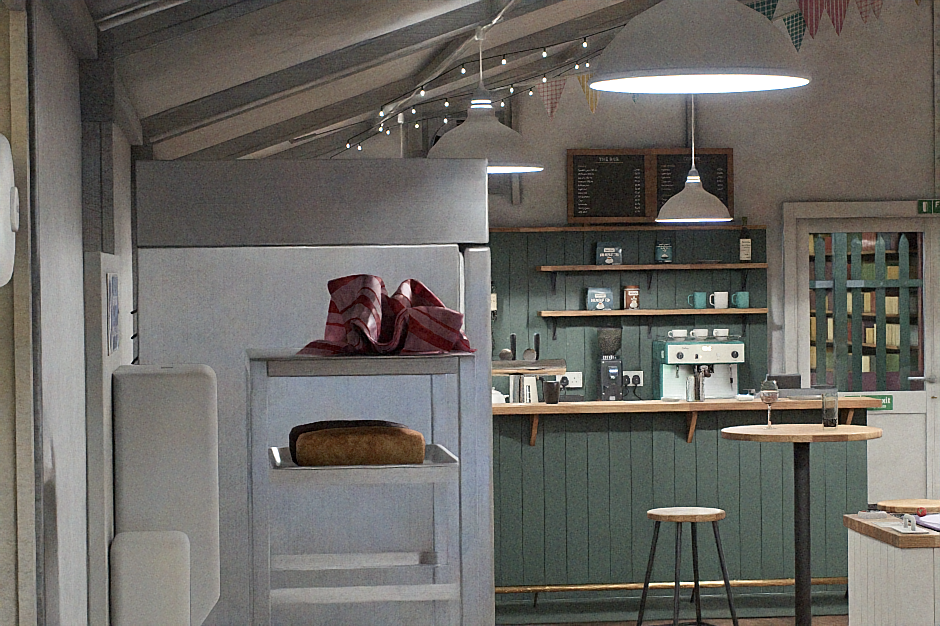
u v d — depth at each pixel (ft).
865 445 38.779
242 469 15.369
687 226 45.401
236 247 15.343
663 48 13.312
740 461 38.549
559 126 45.549
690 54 13.251
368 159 15.429
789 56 13.505
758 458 38.582
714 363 44.067
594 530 38.298
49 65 12.144
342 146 43.777
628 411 37.679
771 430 32.078
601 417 38.280
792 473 38.650
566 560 38.262
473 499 11.215
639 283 45.355
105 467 9.094
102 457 9.032
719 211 39.579
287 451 12.479
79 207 14.757
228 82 23.798
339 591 11.233
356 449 11.472
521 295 45.103
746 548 38.585
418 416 15.492
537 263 45.127
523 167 24.436
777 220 46.071
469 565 11.218
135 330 24.796
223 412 15.349
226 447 15.355
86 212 15.002
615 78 13.431
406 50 24.779
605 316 45.292
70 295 13.910
